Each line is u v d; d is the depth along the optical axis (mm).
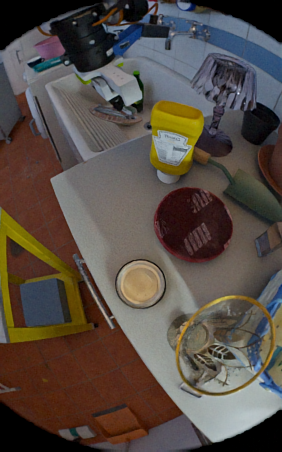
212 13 309
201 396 215
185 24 425
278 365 199
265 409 188
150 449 518
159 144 287
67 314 844
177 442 522
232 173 378
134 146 400
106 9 121
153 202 347
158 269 289
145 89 834
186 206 325
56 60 805
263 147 389
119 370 952
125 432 740
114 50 194
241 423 181
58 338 1014
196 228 309
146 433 684
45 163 1537
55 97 571
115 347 1012
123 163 381
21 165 1541
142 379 930
